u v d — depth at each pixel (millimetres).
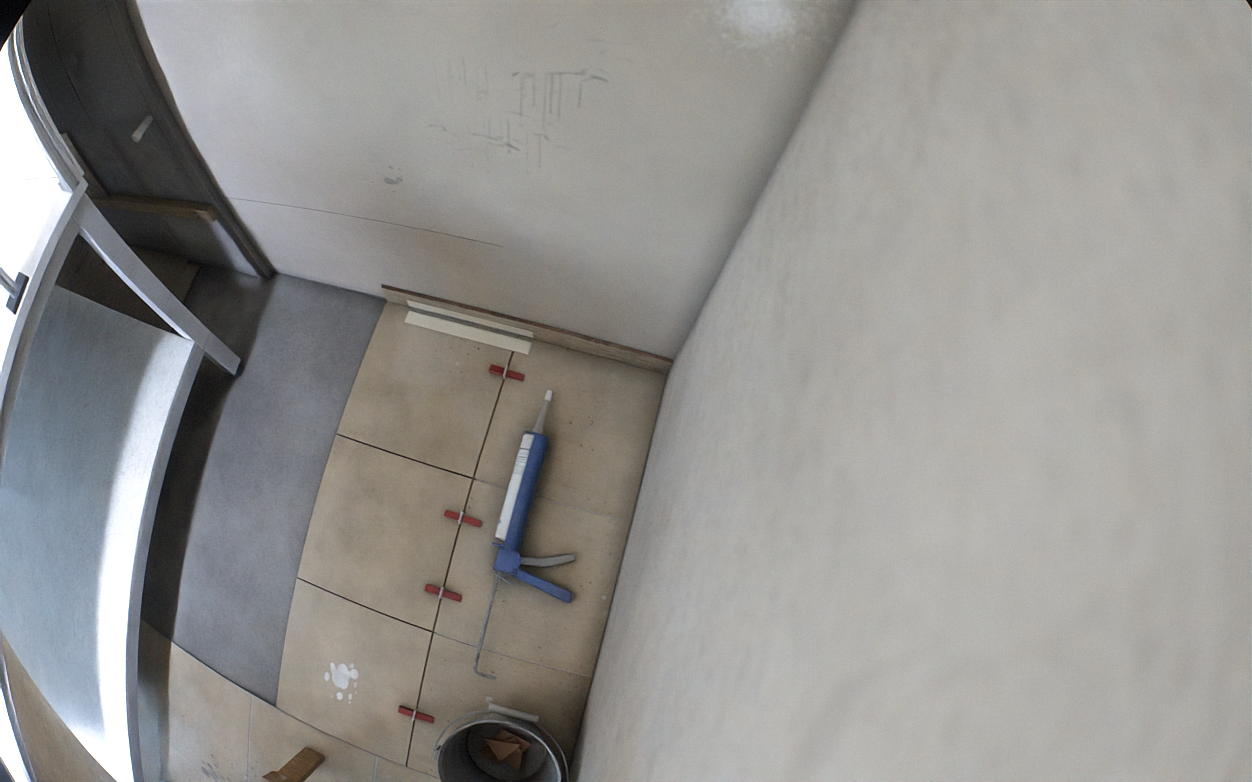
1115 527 92
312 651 1010
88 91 472
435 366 1235
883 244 279
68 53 325
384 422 1183
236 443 1120
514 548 1104
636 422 1260
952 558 160
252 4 435
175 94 586
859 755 165
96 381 855
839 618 224
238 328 1198
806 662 239
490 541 1146
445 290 1164
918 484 196
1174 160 74
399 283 1176
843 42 422
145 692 852
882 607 193
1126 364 98
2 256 357
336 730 962
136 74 484
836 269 349
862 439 256
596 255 925
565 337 1233
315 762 884
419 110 654
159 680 880
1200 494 65
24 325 379
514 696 1056
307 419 1167
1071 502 111
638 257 903
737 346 608
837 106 413
